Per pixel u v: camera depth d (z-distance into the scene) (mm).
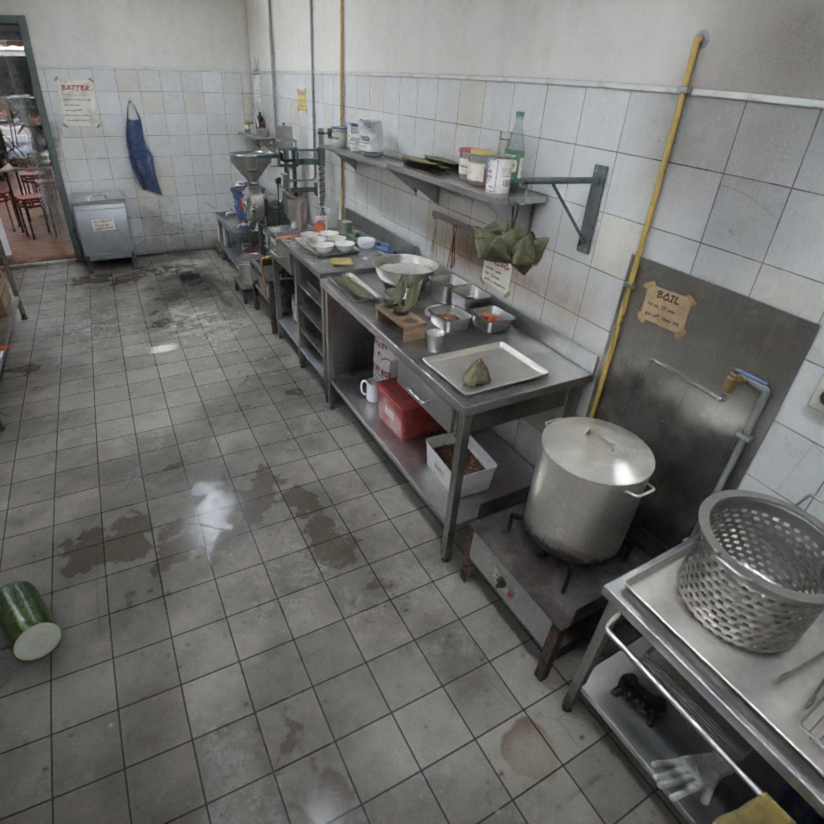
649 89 1528
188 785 1428
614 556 1865
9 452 2614
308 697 1678
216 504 2407
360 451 2821
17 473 2484
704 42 1352
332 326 2855
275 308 3896
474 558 1991
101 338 3777
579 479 1523
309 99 3916
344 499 2494
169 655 1763
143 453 2685
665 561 1418
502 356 2071
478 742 1589
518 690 1741
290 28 3942
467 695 1717
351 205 3664
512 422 2556
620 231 1755
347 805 1419
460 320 2195
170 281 4863
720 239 1457
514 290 2320
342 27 3158
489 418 1912
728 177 1395
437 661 1817
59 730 1518
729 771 1367
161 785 1421
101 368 3404
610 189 1750
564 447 1610
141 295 4529
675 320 1639
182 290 4681
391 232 3174
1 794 1353
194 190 5445
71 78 4445
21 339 3694
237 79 5105
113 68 4558
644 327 1753
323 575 2105
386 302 2275
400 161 2831
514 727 1634
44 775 1408
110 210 4762
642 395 1824
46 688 1623
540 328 2192
